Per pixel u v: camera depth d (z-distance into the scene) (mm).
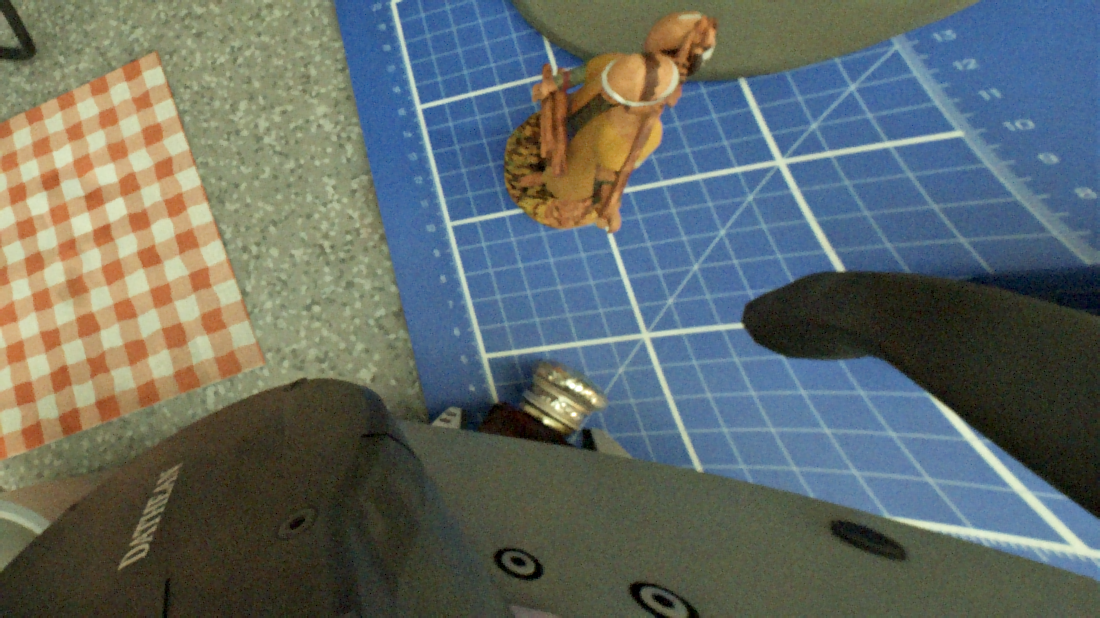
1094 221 215
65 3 347
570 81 195
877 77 232
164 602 57
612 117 175
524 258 247
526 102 261
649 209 239
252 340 273
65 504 199
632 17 249
